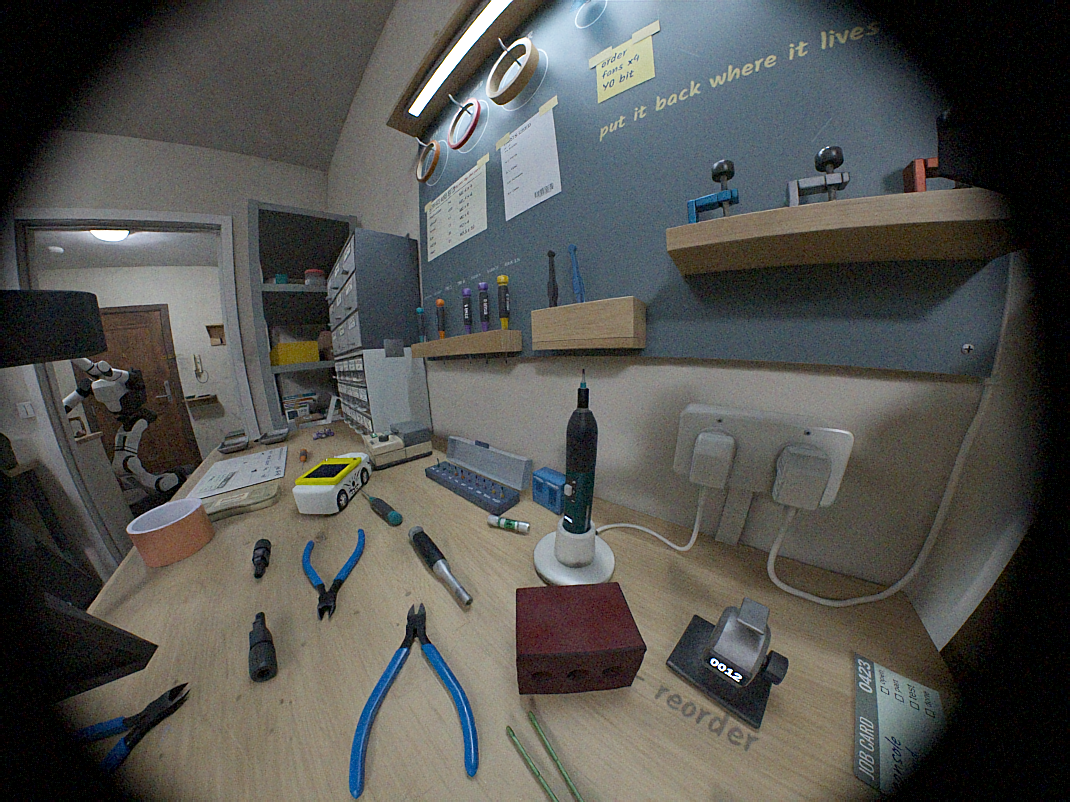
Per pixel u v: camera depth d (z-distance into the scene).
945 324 0.082
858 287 0.119
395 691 0.123
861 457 0.143
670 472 0.278
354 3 0.432
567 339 0.276
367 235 0.486
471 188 0.387
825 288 0.136
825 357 0.146
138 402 1.249
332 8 0.429
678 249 0.155
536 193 0.304
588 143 0.237
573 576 0.207
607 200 0.244
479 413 0.524
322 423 1.058
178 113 0.566
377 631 0.165
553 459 0.407
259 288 0.673
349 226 0.839
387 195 0.668
